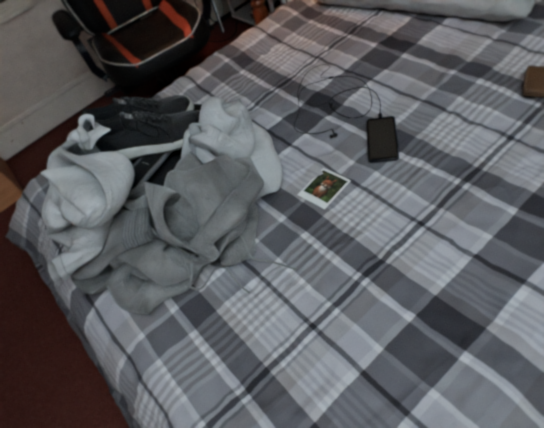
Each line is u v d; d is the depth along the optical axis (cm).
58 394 147.9
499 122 104.1
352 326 82.4
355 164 108.4
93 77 252.4
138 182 105.5
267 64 142.9
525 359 71.1
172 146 108.0
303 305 87.5
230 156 103.6
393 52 130.7
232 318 89.7
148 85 256.1
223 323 89.3
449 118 109.2
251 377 81.0
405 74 122.7
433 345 76.3
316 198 102.9
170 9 196.7
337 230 96.3
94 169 90.1
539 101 106.1
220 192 97.1
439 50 127.0
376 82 124.1
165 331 90.7
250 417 76.4
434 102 113.2
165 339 89.2
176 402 80.6
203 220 93.5
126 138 106.2
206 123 101.0
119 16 203.5
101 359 98.7
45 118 246.9
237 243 97.7
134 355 90.0
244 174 95.8
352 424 71.8
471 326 76.1
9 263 192.9
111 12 200.8
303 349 82.0
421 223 92.4
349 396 74.6
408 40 132.7
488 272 82.7
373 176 103.6
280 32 152.0
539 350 71.6
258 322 87.6
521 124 102.5
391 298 84.1
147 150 108.7
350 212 98.8
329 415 73.8
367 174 104.1
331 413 73.9
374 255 91.0
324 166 109.4
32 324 169.0
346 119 118.3
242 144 104.4
